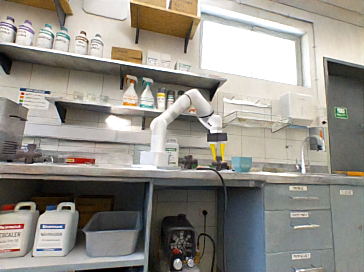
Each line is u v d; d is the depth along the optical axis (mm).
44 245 798
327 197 1069
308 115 1723
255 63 1967
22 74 1315
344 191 1104
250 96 1751
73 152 1310
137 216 1131
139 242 986
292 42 2134
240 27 1967
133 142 1401
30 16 1387
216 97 1662
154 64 1398
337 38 2155
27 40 1216
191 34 1616
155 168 866
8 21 1200
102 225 1090
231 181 960
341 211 1079
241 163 985
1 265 722
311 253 993
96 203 1165
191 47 1678
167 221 1191
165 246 1056
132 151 1424
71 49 1425
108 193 1329
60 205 867
